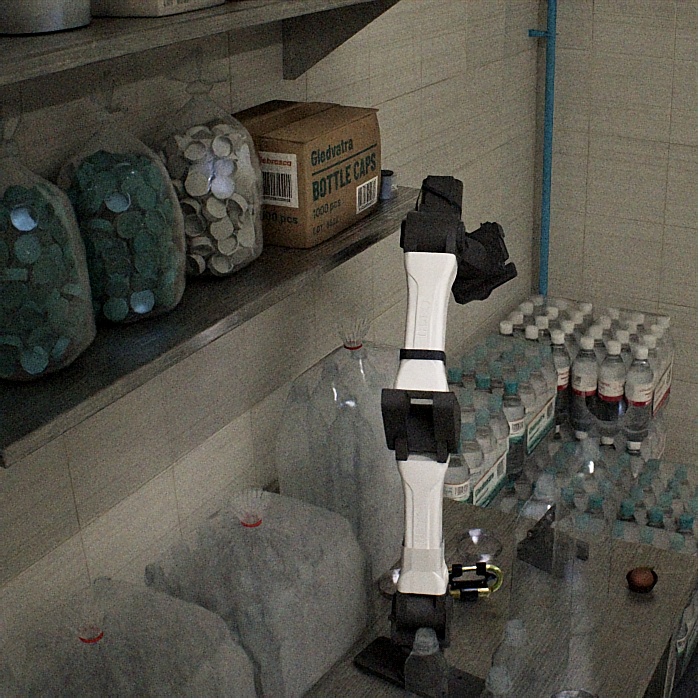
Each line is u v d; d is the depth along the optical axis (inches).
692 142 103.36
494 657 60.40
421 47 83.78
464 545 71.19
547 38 103.35
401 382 53.12
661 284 109.06
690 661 97.72
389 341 86.28
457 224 55.98
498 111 99.81
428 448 55.02
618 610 64.69
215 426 65.68
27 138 47.90
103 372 42.51
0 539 49.30
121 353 44.28
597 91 105.60
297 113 60.68
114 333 46.19
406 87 82.48
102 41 38.21
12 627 50.51
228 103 62.20
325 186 57.36
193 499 64.40
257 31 63.65
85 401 40.25
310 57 65.71
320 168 56.64
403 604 56.50
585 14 103.67
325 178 57.24
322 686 57.51
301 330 73.67
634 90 104.08
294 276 53.36
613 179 107.73
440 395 52.71
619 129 105.90
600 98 105.69
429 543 55.94
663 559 69.83
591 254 111.13
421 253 55.19
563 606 65.07
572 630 62.84
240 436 68.41
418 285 54.66
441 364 53.59
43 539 52.24
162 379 60.20
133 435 58.31
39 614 52.36
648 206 107.12
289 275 53.39
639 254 109.04
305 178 55.59
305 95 69.72
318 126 57.83
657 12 100.81
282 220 56.73
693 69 101.14
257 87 64.63
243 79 63.17
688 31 100.20
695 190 104.69
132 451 58.38
